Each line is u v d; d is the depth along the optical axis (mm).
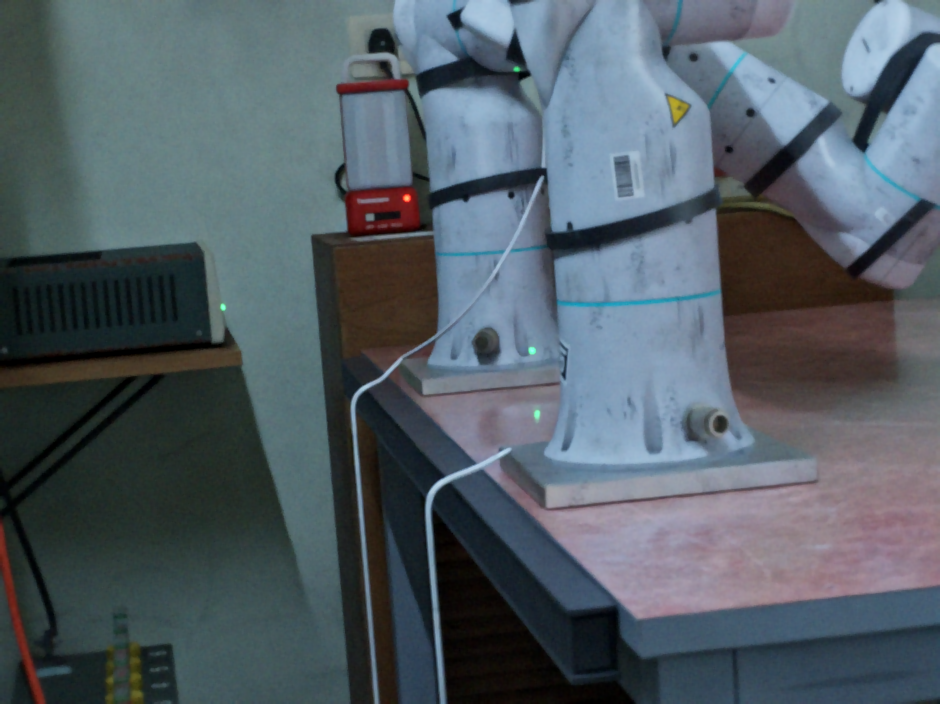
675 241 1589
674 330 1594
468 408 2116
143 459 3122
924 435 1751
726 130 1967
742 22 1613
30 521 3105
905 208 1937
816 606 1225
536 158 2285
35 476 3100
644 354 1592
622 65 1570
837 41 3227
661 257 1587
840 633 1228
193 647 3159
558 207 1618
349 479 2875
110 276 2770
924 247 1961
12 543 3104
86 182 3073
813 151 1952
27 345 2762
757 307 2901
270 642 3176
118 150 3076
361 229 2957
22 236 3066
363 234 2962
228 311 3122
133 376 3036
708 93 1965
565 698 2913
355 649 3021
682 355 1598
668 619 1213
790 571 1298
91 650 3136
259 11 3089
